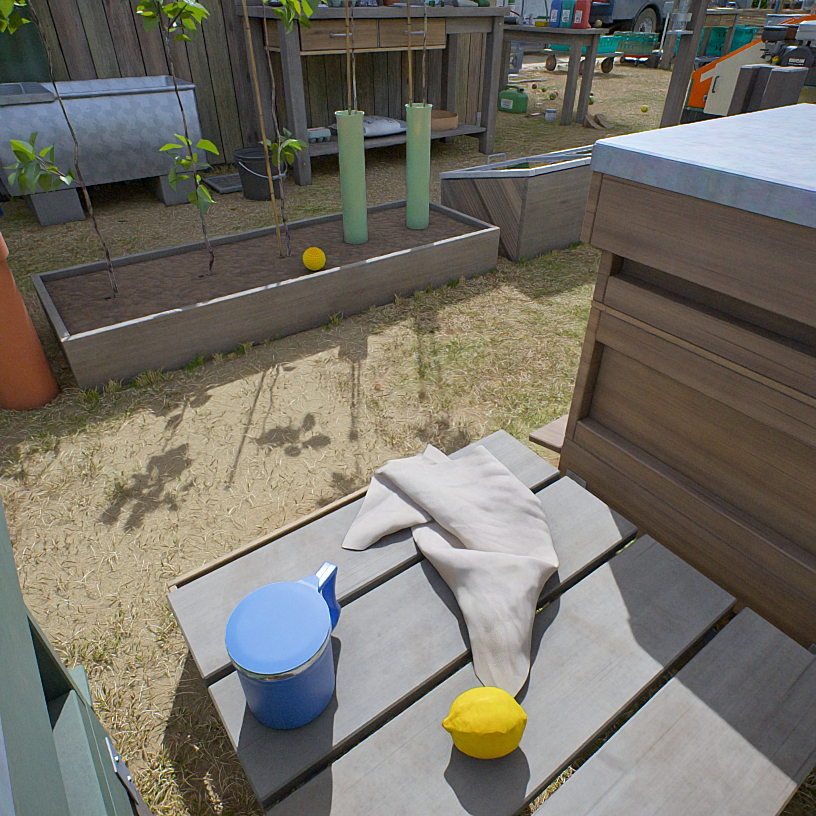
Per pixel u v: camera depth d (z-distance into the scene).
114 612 1.075
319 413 1.593
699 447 0.745
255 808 0.830
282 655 0.458
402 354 1.873
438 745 0.501
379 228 2.371
